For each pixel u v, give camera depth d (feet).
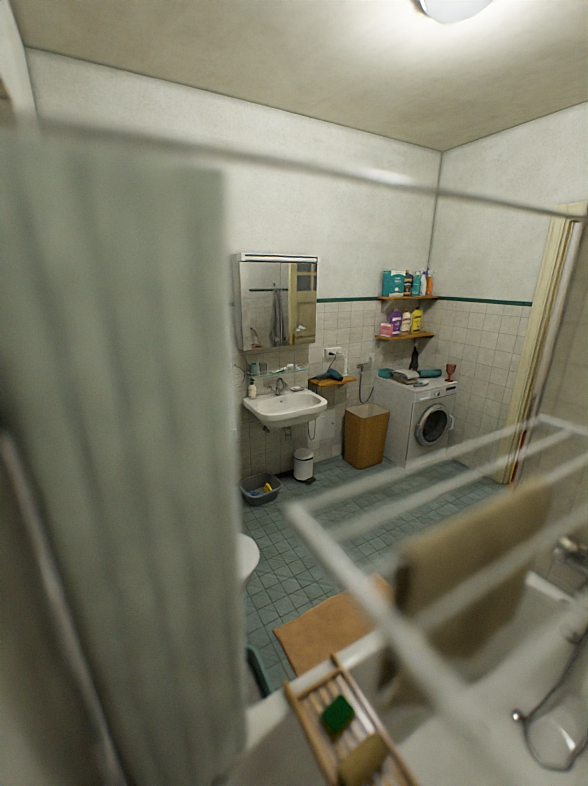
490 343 9.845
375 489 9.963
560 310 4.136
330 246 9.290
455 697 0.984
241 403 9.360
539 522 1.986
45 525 1.756
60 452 1.500
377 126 8.478
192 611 2.155
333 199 8.923
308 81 6.509
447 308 10.907
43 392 1.401
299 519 1.718
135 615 1.914
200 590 2.108
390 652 1.831
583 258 3.882
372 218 9.686
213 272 1.611
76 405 1.469
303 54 5.702
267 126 7.610
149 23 4.975
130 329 1.476
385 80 6.459
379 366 11.546
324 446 11.381
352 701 3.372
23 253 1.248
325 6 4.662
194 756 2.536
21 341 1.315
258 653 5.603
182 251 1.505
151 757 2.361
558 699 4.404
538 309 8.565
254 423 9.758
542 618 4.648
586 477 4.197
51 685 1.640
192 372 1.689
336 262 9.531
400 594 1.713
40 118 1.278
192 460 1.820
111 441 1.576
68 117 5.959
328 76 6.341
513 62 5.852
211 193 1.500
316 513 8.951
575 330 4.067
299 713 3.236
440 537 1.582
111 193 1.301
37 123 1.279
